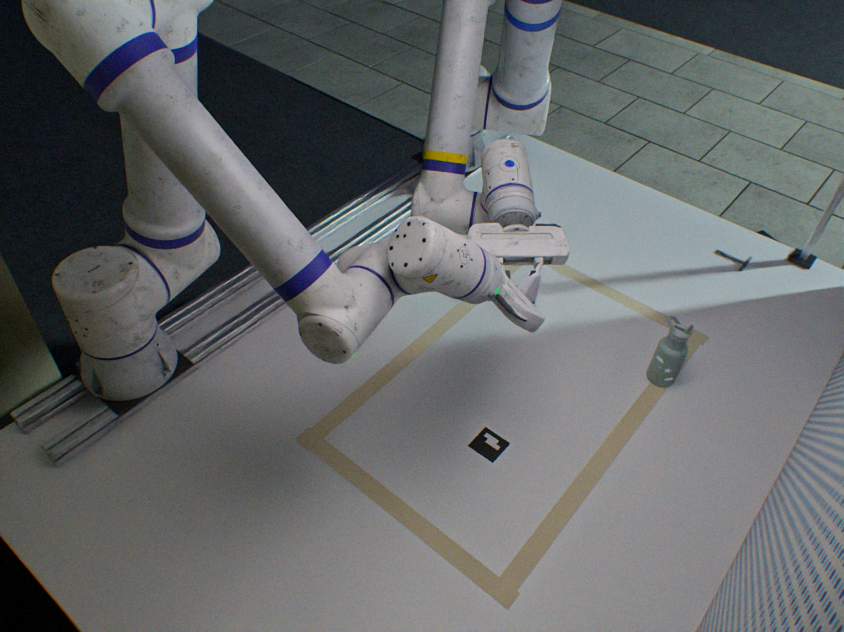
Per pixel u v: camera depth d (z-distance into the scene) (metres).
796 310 1.814
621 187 2.189
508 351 1.675
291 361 1.628
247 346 1.656
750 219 3.524
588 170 2.252
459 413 1.537
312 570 1.272
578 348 1.690
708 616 1.176
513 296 1.183
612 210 2.100
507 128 2.027
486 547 1.316
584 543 1.329
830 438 1.023
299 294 1.048
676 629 1.220
